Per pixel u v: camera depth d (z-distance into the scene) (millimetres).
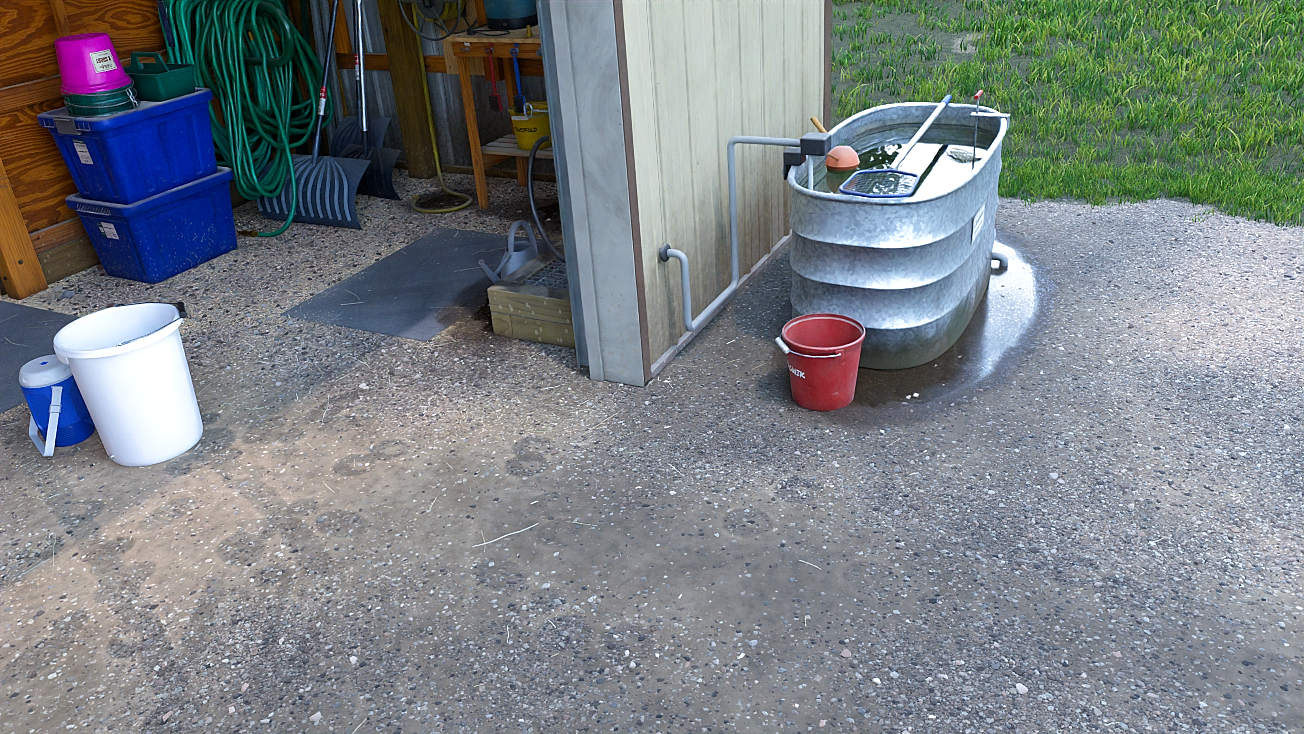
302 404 3468
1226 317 3563
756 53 3880
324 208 5061
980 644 2244
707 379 3425
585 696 2189
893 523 2652
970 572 2460
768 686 2178
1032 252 4208
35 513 2980
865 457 2937
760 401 3268
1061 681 2132
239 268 4699
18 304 4483
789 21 4144
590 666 2268
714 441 3073
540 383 3483
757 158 4057
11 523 2942
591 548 2646
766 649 2277
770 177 4226
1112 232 4344
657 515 2755
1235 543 2487
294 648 2387
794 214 3375
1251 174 4815
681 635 2336
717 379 3420
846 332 3246
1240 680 2102
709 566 2548
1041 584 2405
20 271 4508
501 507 2841
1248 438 2888
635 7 3010
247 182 4984
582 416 3263
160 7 4811
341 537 2767
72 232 4737
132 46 4907
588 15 2896
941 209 3180
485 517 2803
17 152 4497
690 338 3675
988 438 2981
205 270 4708
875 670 2197
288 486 3014
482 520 2792
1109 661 2173
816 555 2557
